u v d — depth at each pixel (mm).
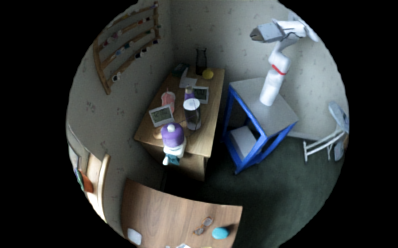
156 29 531
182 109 731
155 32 572
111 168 447
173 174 1241
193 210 489
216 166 1352
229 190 1202
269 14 491
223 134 1288
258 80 852
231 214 477
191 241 380
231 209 492
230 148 1235
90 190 249
